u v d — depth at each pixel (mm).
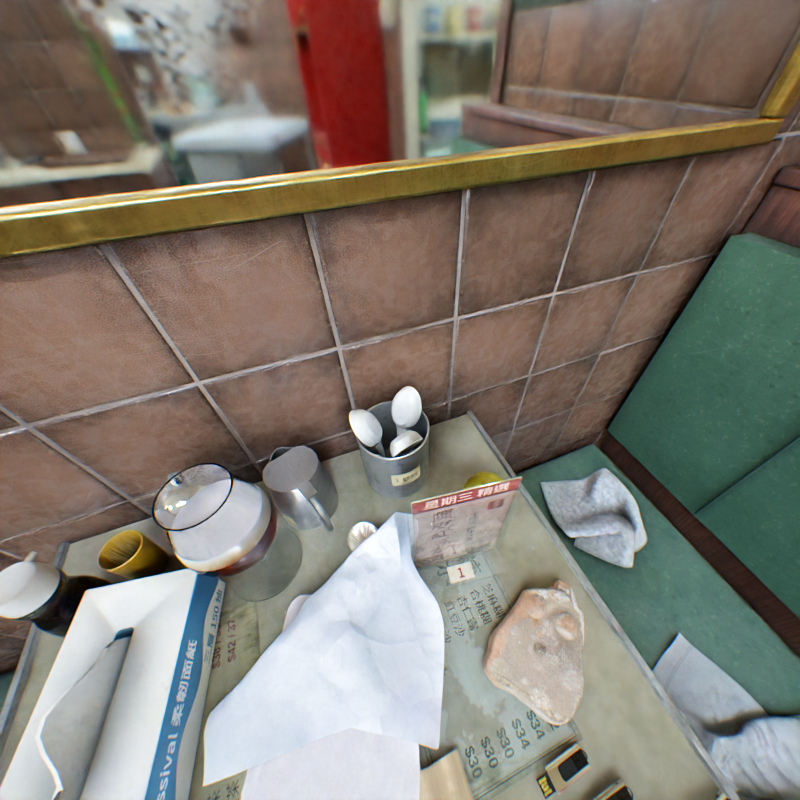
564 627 331
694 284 579
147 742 260
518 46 253
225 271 293
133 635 309
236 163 238
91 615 321
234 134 228
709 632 595
